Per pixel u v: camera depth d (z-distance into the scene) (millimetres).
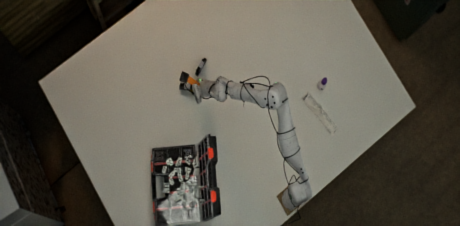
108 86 3155
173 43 3220
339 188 3971
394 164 4025
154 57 3199
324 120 3200
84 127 3109
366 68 3268
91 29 4049
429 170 4034
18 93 3940
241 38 3250
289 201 2910
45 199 3492
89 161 3080
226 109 3176
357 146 3188
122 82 3164
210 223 3065
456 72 4170
